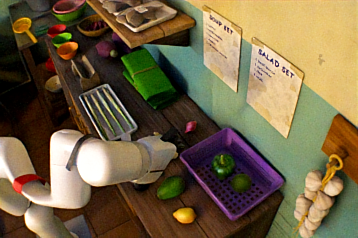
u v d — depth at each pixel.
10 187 0.808
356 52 0.573
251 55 0.896
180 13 1.130
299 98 0.795
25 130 2.439
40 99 2.694
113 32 1.840
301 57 0.727
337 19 0.581
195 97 1.372
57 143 0.532
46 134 2.397
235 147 1.205
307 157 0.858
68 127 2.437
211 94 1.231
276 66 0.819
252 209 1.019
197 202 1.052
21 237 1.784
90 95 1.452
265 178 1.060
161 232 0.982
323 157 0.795
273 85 0.864
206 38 1.076
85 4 2.117
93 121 1.308
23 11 2.260
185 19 1.096
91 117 1.325
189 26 1.089
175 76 1.469
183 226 0.993
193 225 0.993
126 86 1.485
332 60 0.642
